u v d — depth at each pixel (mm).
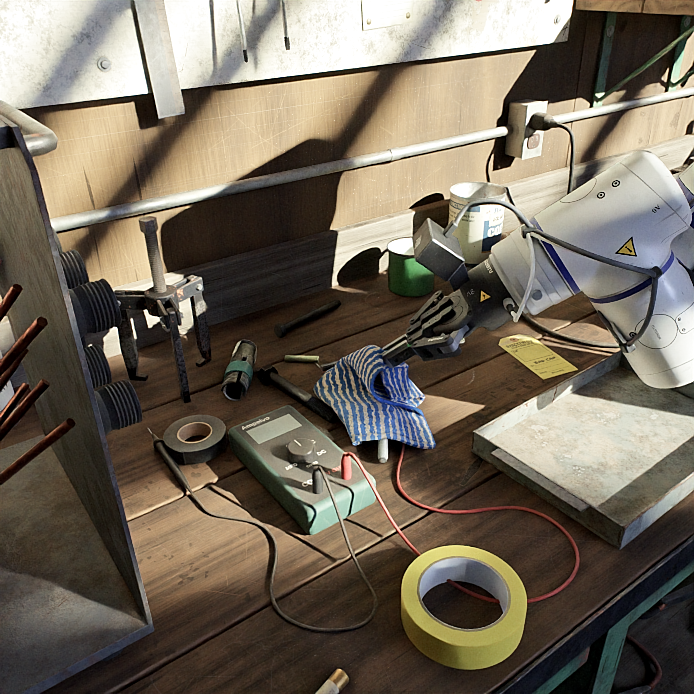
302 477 714
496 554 665
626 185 693
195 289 922
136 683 554
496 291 753
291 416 809
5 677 526
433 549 632
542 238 714
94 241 951
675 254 816
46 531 660
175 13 871
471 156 1317
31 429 859
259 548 678
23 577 611
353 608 613
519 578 601
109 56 846
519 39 1238
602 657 819
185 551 677
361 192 1194
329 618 605
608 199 699
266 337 1056
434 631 555
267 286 1125
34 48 795
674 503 716
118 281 995
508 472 761
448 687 546
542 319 1090
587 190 719
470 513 715
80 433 539
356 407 827
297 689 547
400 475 769
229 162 1023
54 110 855
